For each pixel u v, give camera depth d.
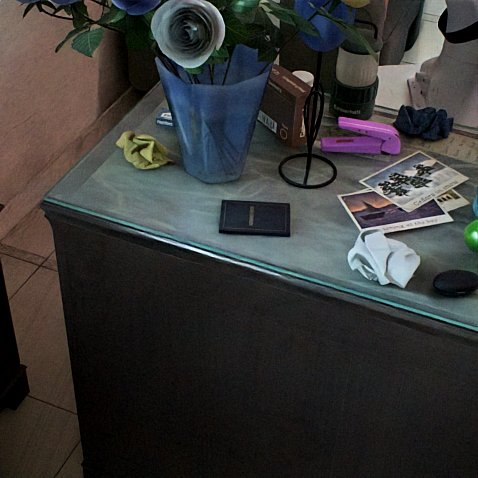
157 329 1.395
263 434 1.449
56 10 1.099
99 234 1.312
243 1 0.984
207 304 1.310
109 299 1.399
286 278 1.208
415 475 1.353
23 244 2.424
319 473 1.451
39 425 1.942
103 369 1.525
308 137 1.336
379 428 1.319
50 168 2.587
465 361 1.165
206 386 1.434
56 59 2.465
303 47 2.456
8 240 2.436
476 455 1.269
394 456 1.346
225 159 1.344
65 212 1.313
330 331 1.235
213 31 0.931
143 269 1.319
